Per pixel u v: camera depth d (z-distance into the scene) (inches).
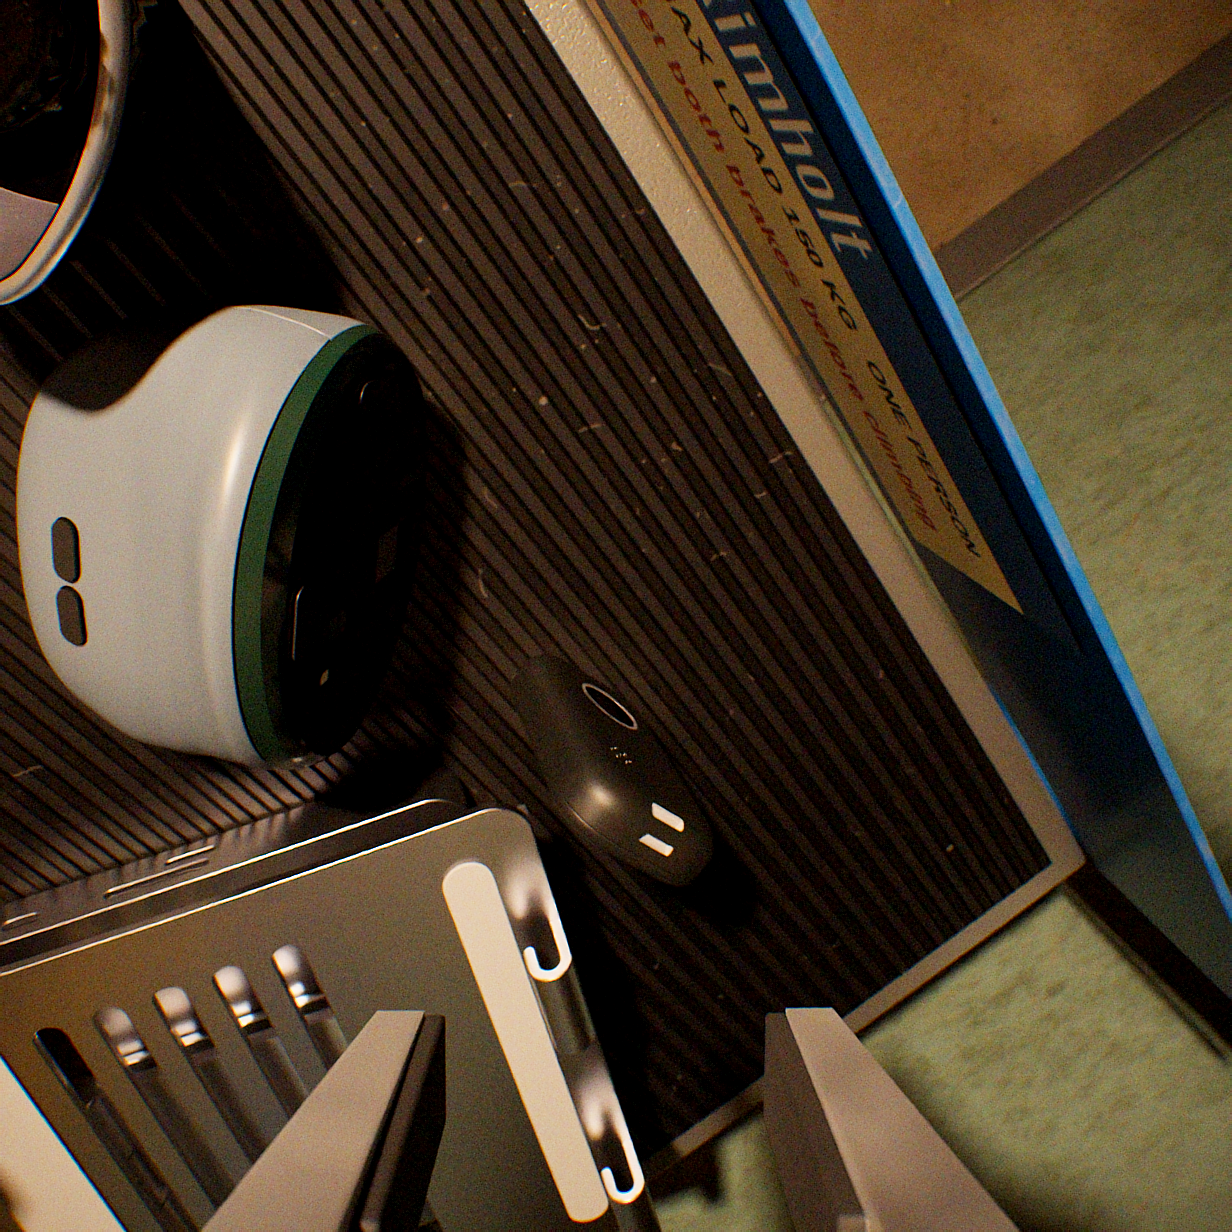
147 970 9.35
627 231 9.44
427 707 10.79
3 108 5.52
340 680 8.56
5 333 8.41
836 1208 2.80
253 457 6.98
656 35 7.77
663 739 11.74
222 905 9.30
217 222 8.53
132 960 9.27
